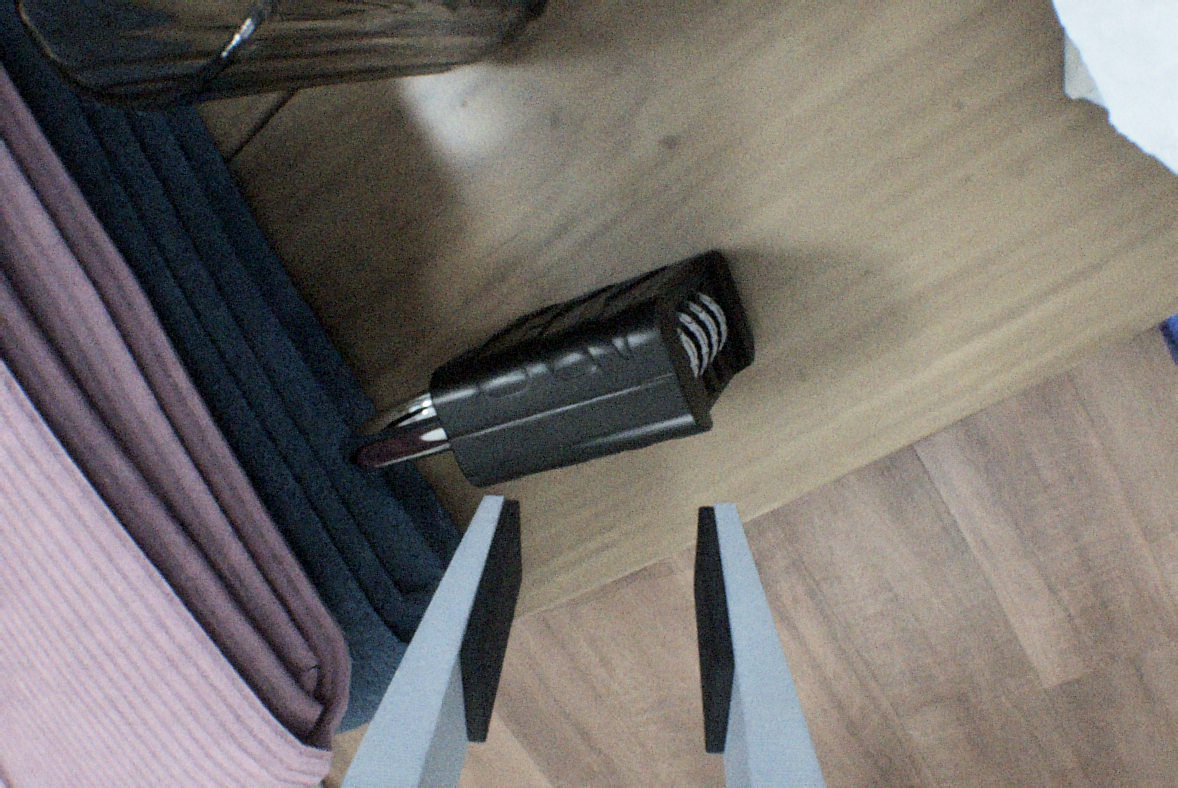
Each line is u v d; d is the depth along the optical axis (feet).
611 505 0.754
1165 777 3.306
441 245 0.725
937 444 3.210
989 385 0.608
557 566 0.797
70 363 0.555
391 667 0.711
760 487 0.700
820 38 0.567
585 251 0.683
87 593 0.524
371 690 0.722
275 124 0.742
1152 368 2.823
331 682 0.627
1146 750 3.300
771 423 0.678
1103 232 0.543
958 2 0.526
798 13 0.566
